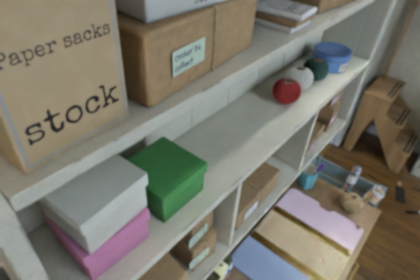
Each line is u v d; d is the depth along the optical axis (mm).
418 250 2257
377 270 2124
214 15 395
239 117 823
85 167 310
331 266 1178
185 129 762
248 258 1187
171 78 374
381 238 2320
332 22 667
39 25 237
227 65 469
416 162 2821
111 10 281
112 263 491
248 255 1196
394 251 2242
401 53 2803
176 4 350
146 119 356
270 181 912
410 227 2408
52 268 488
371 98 2699
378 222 2429
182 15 358
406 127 3009
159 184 537
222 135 762
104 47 291
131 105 376
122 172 457
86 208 405
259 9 596
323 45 1067
